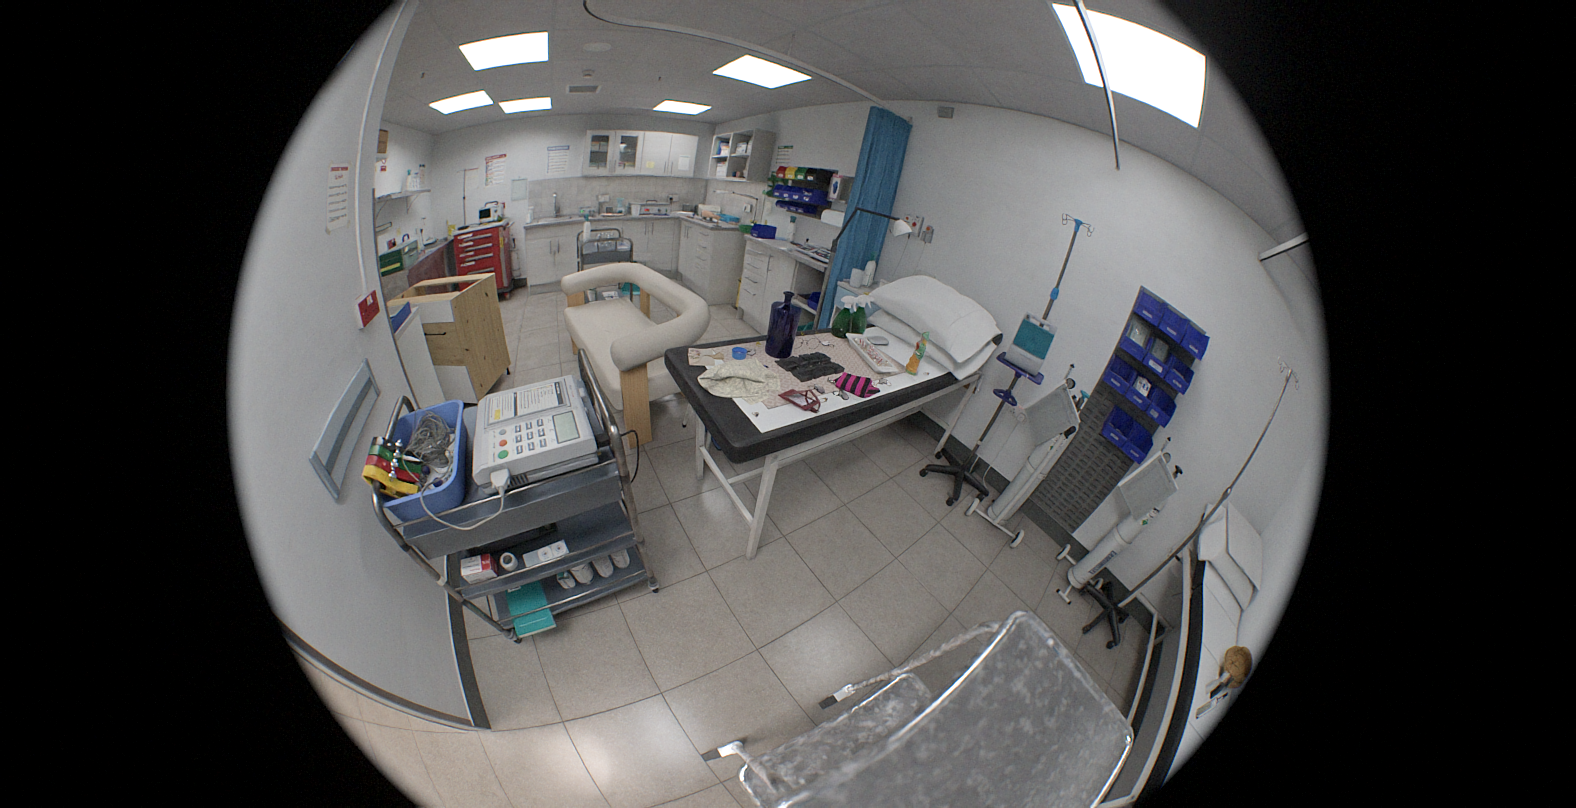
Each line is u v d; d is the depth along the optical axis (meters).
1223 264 0.456
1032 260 1.457
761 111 2.881
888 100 1.817
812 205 2.744
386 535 0.460
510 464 0.556
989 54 0.735
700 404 0.976
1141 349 0.912
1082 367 1.344
